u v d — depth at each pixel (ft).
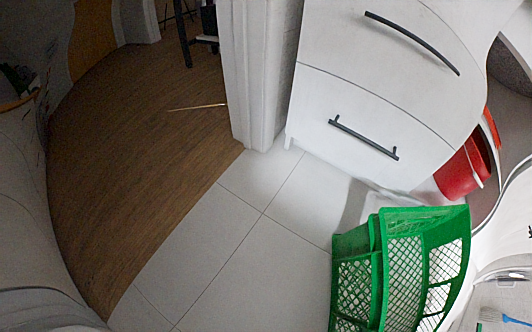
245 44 1.090
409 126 0.985
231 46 1.186
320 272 1.424
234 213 1.717
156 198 1.748
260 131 1.810
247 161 2.055
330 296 1.294
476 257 0.729
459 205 0.896
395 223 1.120
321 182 1.939
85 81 3.823
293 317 1.195
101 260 1.255
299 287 1.351
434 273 1.250
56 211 1.362
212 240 1.559
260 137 1.889
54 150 2.056
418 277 1.279
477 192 1.098
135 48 4.732
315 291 1.327
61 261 0.802
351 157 1.543
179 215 1.668
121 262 1.310
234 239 1.578
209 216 1.686
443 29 0.326
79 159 1.966
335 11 0.743
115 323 0.799
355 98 1.120
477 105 0.437
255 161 2.059
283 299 1.290
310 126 1.578
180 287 1.285
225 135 2.261
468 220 0.825
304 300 1.283
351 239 1.231
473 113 0.513
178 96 2.737
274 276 1.406
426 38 0.506
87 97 3.059
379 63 0.838
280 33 1.039
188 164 2.004
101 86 3.267
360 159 1.491
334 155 1.660
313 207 1.778
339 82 1.106
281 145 2.200
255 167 2.015
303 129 1.658
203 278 1.358
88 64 4.316
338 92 1.169
